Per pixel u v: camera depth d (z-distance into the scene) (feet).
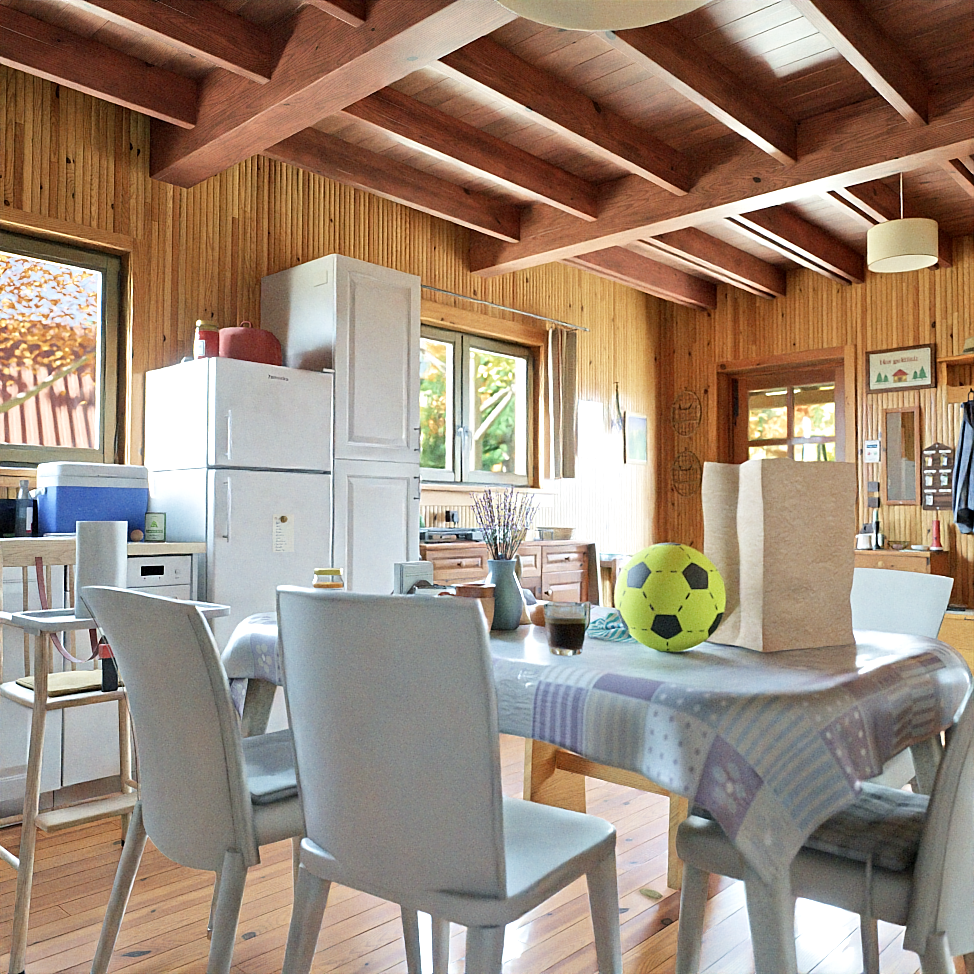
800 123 12.337
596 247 15.215
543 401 18.293
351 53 9.023
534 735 4.407
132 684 5.480
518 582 6.588
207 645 4.761
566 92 11.318
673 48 9.942
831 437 19.664
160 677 5.121
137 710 5.549
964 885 4.127
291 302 12.829
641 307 21.212
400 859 4.258
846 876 4.250
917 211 15.897
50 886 7.645
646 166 12.687
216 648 4.782
